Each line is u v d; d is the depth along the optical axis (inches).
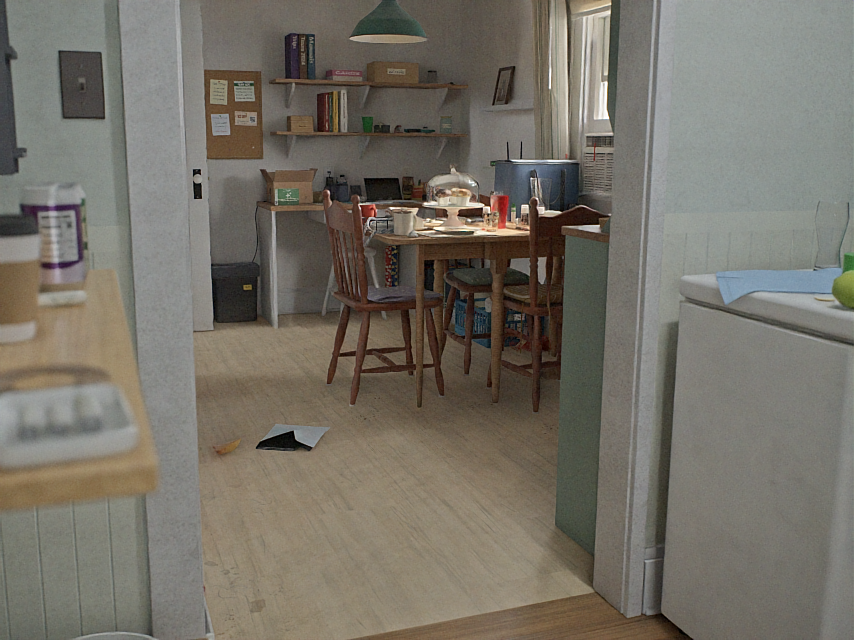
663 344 81.03
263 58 221.58
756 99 79.90
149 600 68.36
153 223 62.73
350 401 152.23
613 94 89.08
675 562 80.01
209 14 215.26
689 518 77.69
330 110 222.64
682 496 78.46
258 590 89.10
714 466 74.08
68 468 18.78
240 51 219.34
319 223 234.16
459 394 159.95
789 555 66.48
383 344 199.52
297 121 219.60
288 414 147.29
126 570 67.22
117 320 34.46
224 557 96.22
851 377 60.17
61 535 65.05
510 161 175.04
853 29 82.32
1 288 29.53
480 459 126.91
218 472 121.07
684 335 76.83
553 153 183.89
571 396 99.48
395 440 134.77
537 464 125.10
